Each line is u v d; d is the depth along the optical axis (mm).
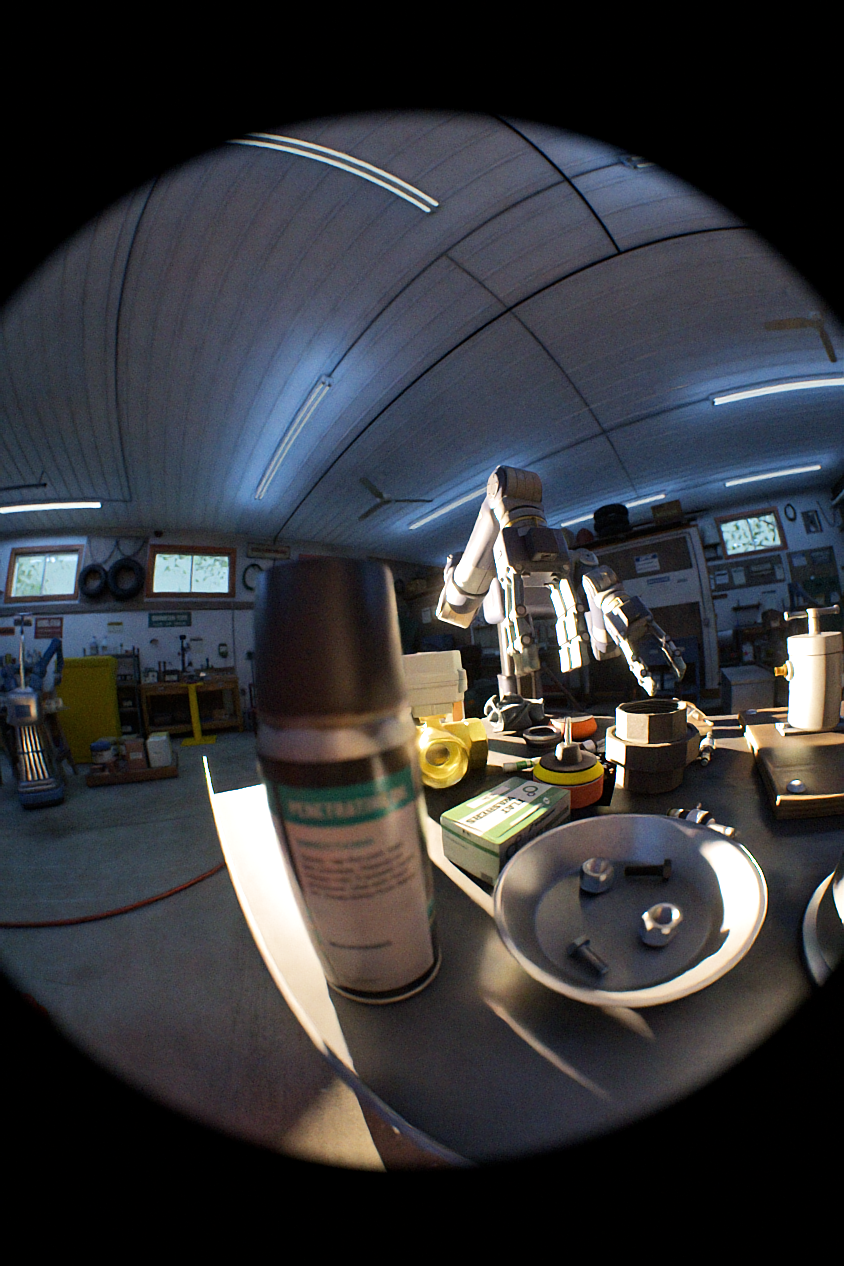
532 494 369
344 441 3151
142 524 3730
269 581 93
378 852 86
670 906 78
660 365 1625
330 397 2382
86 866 707
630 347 1545
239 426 2487
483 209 548
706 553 4646
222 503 3943
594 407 2518
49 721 1628
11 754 1064
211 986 407
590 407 2520
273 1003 416
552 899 128
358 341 1760
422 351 1938
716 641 2874
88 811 1225
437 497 4806
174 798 1801
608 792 257
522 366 2079
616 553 3935
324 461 3467
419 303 1421
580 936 94
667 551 3331
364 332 1648
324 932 81
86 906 467
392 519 5568
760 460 2406
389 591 110
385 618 104
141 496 3048
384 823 88
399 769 95
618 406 2414
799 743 149
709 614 2940
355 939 79
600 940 87
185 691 3821
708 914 67
